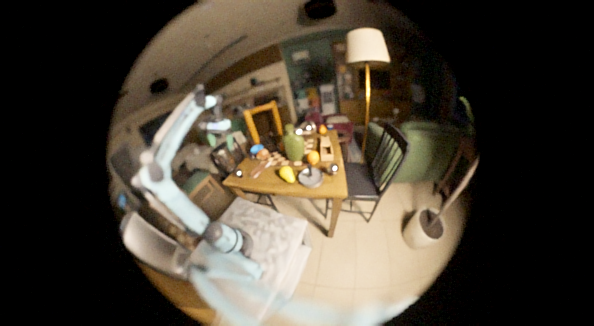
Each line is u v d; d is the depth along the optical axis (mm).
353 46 498
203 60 1837
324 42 1957
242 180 653
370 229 806
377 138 1073
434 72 1105
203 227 248
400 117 2222
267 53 2433
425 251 400
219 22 834
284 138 625
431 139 548
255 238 435
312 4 651
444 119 1261
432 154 605
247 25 1210
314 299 462
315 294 495
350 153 1838
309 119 1718
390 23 864
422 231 404
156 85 1087
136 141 1710
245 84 3198
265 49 2359
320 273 628
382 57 442
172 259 527
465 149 292
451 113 977
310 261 728
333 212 555
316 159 580
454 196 239
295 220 483
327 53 2136
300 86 2653
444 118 1252
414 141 632
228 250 307
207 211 1377
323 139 792
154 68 844
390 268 469
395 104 2091
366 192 689
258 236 442
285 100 3279
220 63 2493
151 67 744
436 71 1012
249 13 879
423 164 694
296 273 574
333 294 465
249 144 3309
